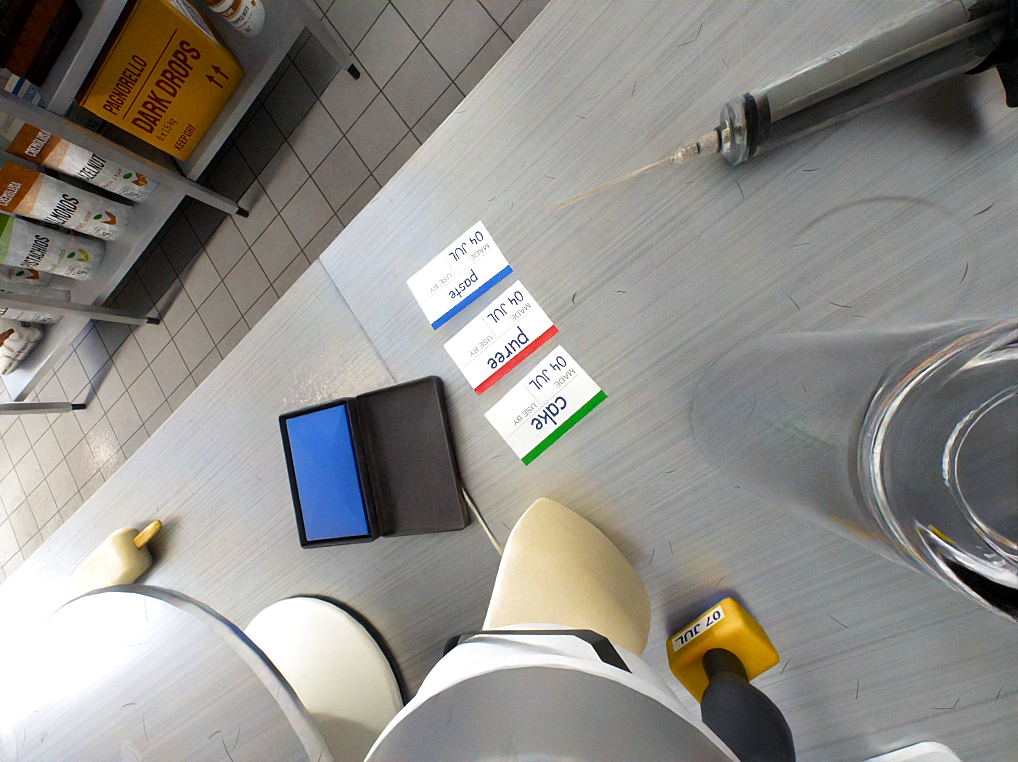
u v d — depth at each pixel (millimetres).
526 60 255
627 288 234
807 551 205
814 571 204
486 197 265
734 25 214
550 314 251
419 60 1298
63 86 1062
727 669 180
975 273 183
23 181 1270
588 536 201
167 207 1429
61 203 1339
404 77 1319
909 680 193
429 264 280
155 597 204
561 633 77
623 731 50
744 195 213
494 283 263
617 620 162
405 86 1318
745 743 151
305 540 310
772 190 208
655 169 228
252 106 1565
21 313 1547
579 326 245
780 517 208
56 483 2068
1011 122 179
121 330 1879
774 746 148
